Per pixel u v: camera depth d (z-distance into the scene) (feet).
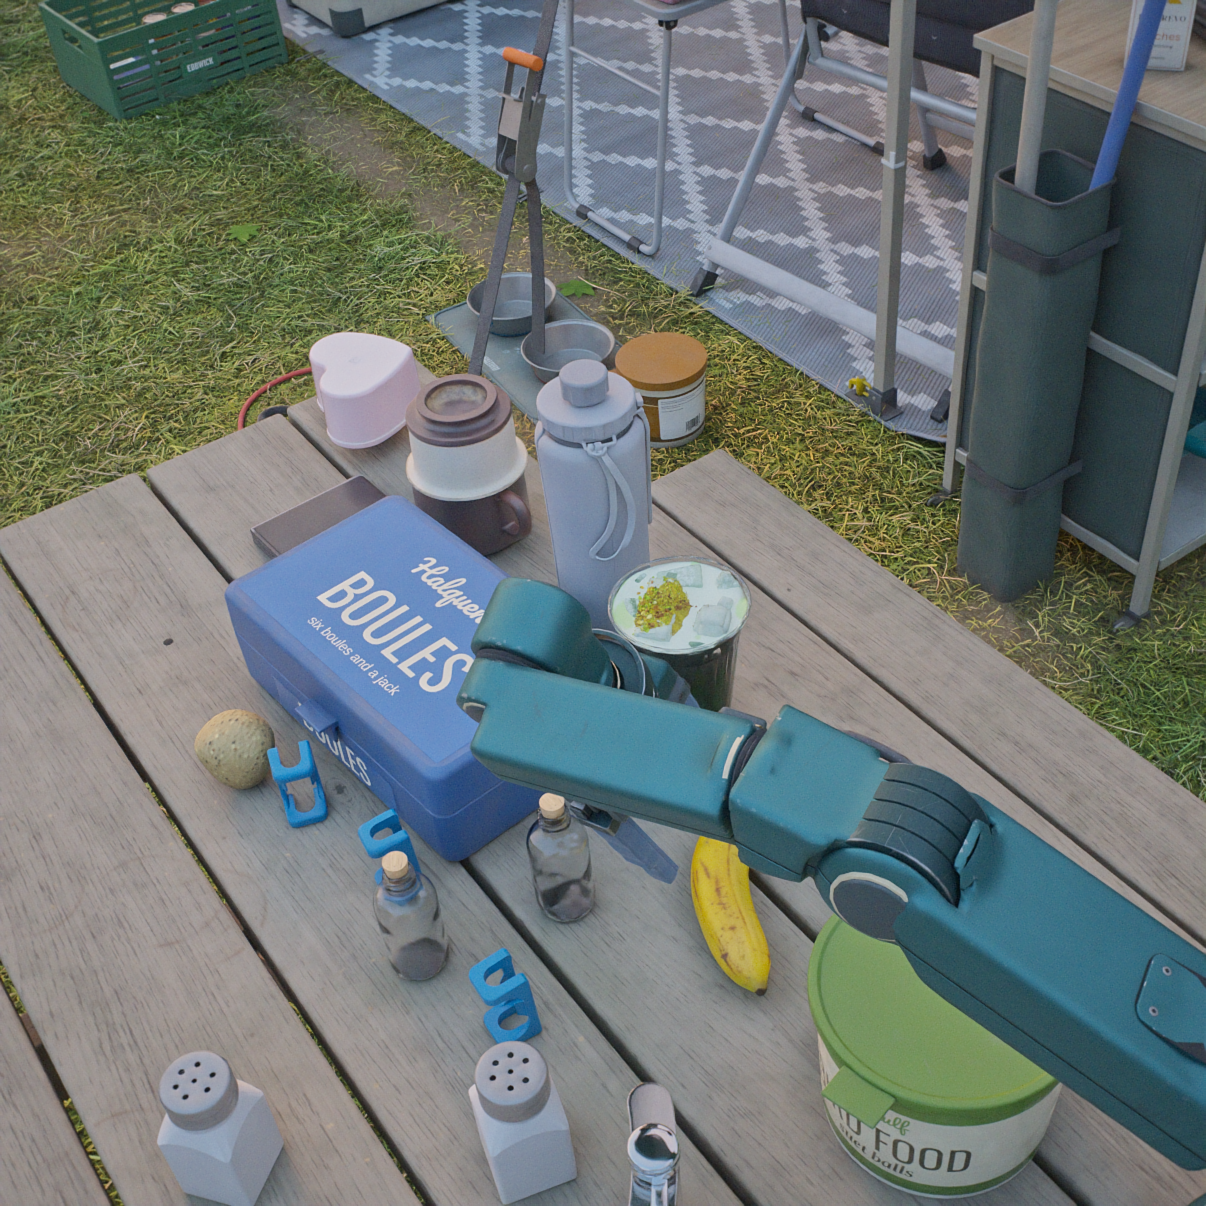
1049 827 4.678
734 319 9.474
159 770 3.771
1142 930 2.086
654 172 10.929
